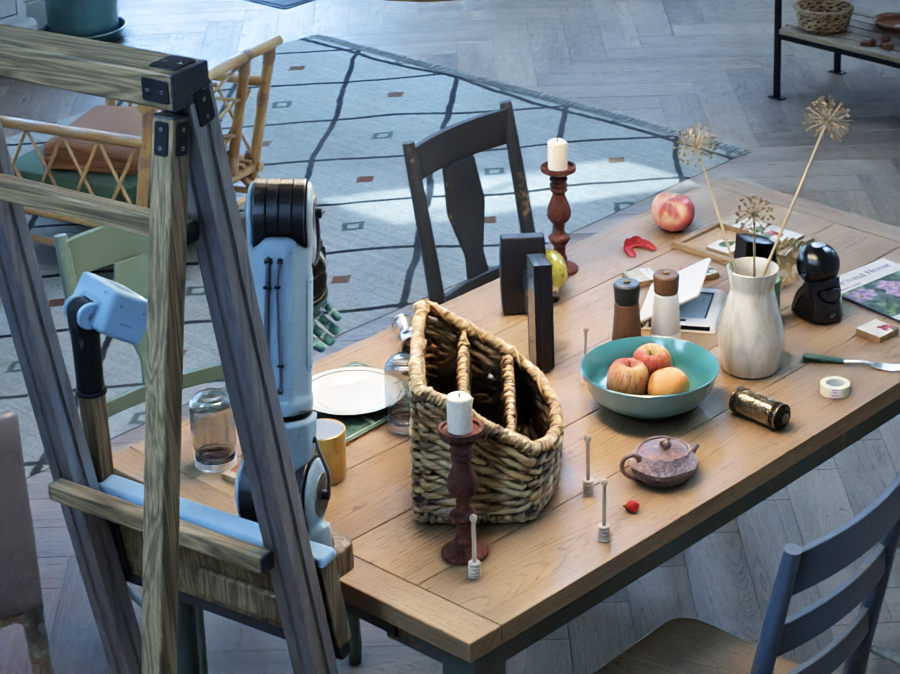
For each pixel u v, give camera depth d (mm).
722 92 7917
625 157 7330
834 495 5254
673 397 3899
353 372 4168
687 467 3758
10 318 3253
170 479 2917
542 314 4145
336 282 6477
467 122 4980
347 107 7872
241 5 9104
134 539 3495
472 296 4517
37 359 3270
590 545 3609
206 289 2954
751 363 4108
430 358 3908
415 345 3701
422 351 3698
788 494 5268
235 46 8594
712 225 4783
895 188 7032
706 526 3868
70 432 3371
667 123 7638
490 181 7169
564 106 7810
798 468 4043
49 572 5050
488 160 7343
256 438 3068
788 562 3229
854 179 7111
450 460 3628
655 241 4746
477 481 3538
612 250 4709
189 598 3504
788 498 5250
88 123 6667
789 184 7085
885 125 7567
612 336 4217
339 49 8490
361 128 7667
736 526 5141
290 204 3298
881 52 7466
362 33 8685
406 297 6364
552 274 4127
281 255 3312
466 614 3433
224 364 3019
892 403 4237
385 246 6708
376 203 7028
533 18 8795
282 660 4696
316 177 7254
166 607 2968
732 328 4099
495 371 3928
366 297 6373
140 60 2792
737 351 4103
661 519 3677
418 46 8507
